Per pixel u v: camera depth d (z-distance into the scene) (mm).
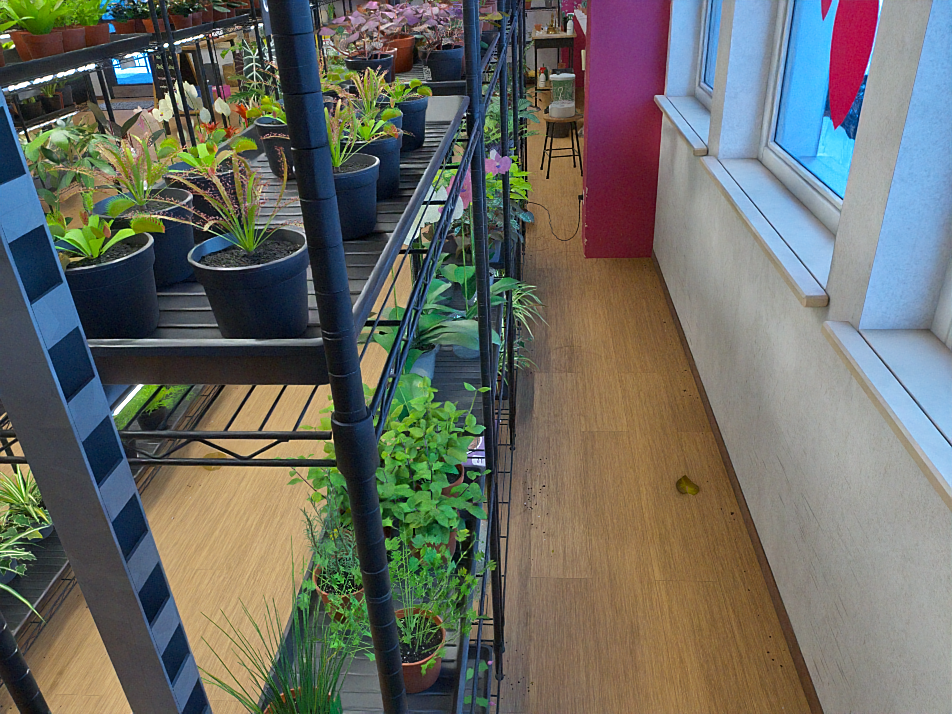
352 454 442
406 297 4068
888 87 1398
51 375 333
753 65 2590
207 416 3097
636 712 1819
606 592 2158
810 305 1689
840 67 2045
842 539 1619
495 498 1637
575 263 4384
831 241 1968
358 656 1187
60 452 354
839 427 1634
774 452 2093
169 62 9144
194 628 2114
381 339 1835
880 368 1391
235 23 3320
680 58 3791
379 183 819
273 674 1124
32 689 597
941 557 1217
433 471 1366
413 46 1705
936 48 1272
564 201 5446
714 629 2025
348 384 423
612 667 1935
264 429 2992
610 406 3020
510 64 9965
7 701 1931
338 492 1354
